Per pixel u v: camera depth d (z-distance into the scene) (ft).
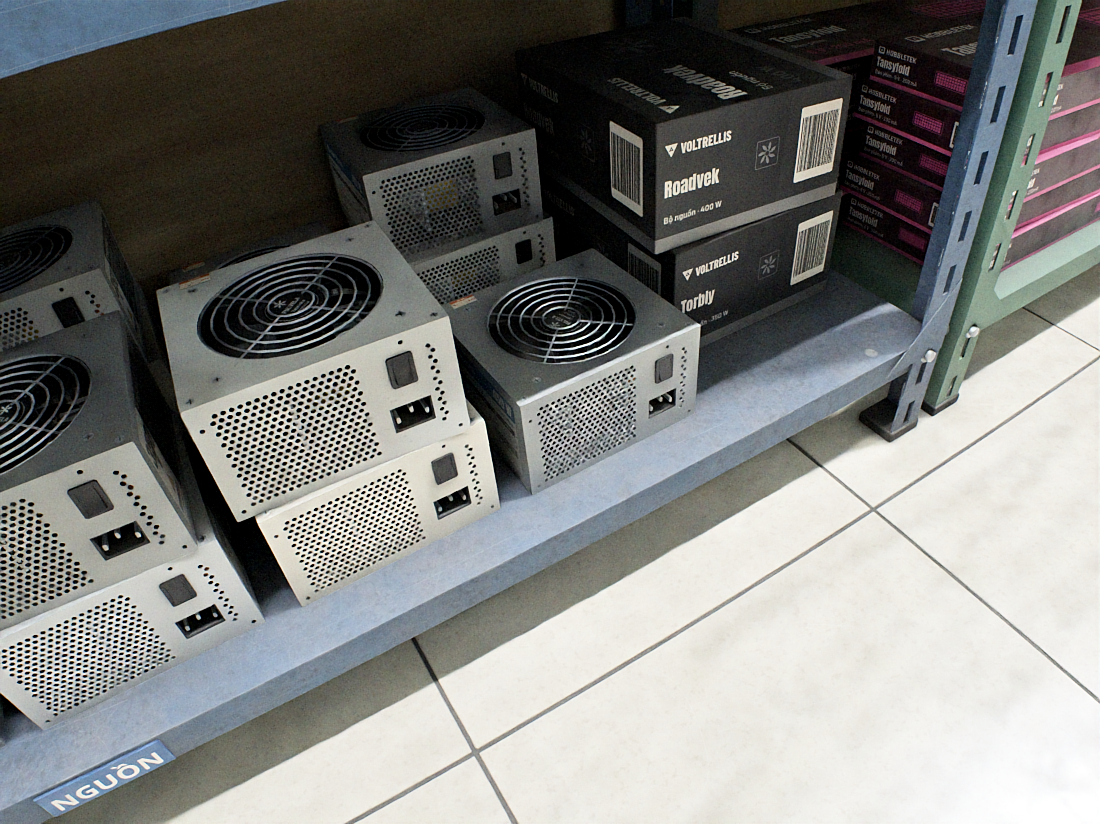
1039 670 1.751
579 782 1.652
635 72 1.957
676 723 1.740
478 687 1.843
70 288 1.618
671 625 1.938
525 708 1.794
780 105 1.813
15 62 0.714
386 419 1.444
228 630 1.525
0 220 2.021
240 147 2.287
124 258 2.057
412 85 2.467
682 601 1.990
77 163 2.056
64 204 2.097
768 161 1.901
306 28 2.189
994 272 2.121
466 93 2.283
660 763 1.671
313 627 1.556
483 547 1.688
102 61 1.945
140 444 1.222
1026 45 1.597
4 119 1.887
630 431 1.861
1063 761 1.579
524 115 2.288
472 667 1.885
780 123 1.846
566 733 1.740
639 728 1.737
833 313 2.259
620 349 1.729
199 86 2.122
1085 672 1.733
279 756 1.731
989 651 1.804
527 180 2.109
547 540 1.696
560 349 1.745
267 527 1.423
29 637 1.266
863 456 2.331
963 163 1.870
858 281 2.513
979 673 1.763
